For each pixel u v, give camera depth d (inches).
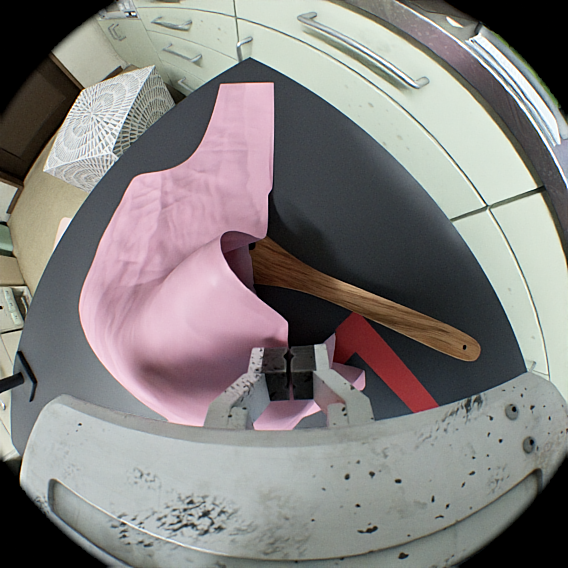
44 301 7.95
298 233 8.38
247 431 2.34
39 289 7.92
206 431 2.32
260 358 3.85
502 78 3.53
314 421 8.46
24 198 34.02
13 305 26.44
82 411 2.30
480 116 6.39
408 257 8.54
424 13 3.40
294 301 8.39
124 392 8.17
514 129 4.82
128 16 10.99
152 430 2.25
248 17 9.24
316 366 3.58
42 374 7.93
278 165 8.33
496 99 4.49
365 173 8.45
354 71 10.18
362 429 2.19
